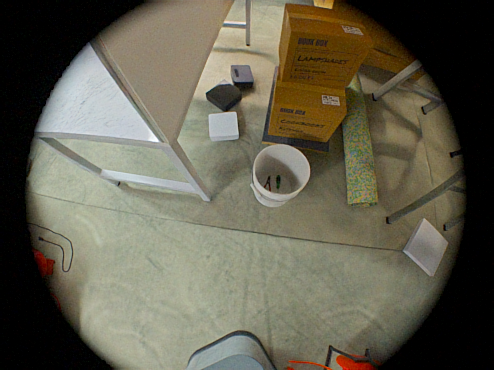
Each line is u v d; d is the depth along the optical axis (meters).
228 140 1.460
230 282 1.166
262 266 1.194
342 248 1.224
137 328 1.075
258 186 1.012
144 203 1.314
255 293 1.147
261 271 1.185
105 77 0.661
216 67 1.696
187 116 1.528
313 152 1.430
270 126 1.217
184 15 0.466
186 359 1.027
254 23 1.921
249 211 1.297
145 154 1.427
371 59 1.664
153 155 1.424
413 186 1.352
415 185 1.354
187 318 1.101
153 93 0.431
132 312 1.104
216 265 1.195
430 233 1.202
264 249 1.224
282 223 1.273
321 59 0.902
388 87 1.378
